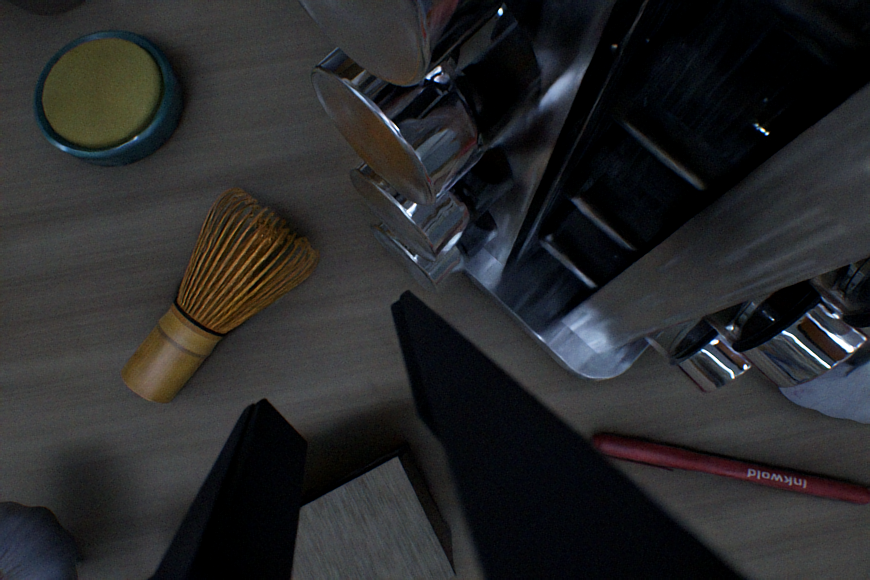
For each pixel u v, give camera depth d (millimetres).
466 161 136
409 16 76
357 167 186
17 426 299
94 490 291
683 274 156
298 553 212
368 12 85
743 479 279
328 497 216
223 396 301
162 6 356
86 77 316
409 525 214
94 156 311
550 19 118
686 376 242
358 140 149
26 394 303
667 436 292
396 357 303
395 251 251
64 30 354
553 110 144
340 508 215
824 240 106
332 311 310
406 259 244
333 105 142
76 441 297
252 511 59
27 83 346
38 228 324
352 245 318
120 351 307
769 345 176
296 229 321
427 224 180
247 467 64
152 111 316
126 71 317
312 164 329
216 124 337
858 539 278
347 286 313
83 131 310
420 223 179
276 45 348
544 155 166
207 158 332
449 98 124
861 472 285
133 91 314
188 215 324
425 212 179
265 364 304
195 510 59
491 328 306
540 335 282
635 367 300
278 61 345
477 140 134
